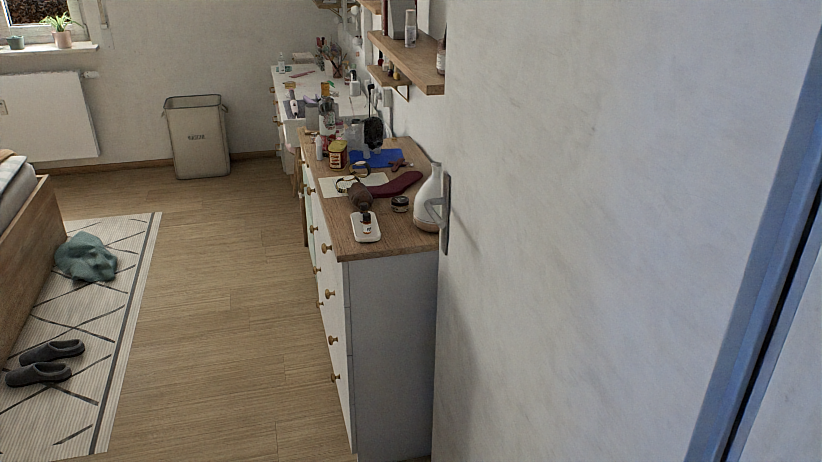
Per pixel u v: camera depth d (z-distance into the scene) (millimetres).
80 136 4098
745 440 643
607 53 759
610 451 861
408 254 1700
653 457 758
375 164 2210
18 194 2902
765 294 587
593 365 882
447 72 1394
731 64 563
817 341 526
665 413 724
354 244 1692
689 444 686
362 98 3347
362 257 1660
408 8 2056
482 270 1311
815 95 497
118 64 4055
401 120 2710
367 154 2246
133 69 4093
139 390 2377
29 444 2121
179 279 3092
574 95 850
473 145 1278
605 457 877
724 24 565
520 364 1158
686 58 621
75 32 3993
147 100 4208
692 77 616
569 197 897
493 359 1305
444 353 1700
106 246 3376
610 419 851
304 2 4173
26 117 3957
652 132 689
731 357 630
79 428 2191
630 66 716
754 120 544
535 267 1042
